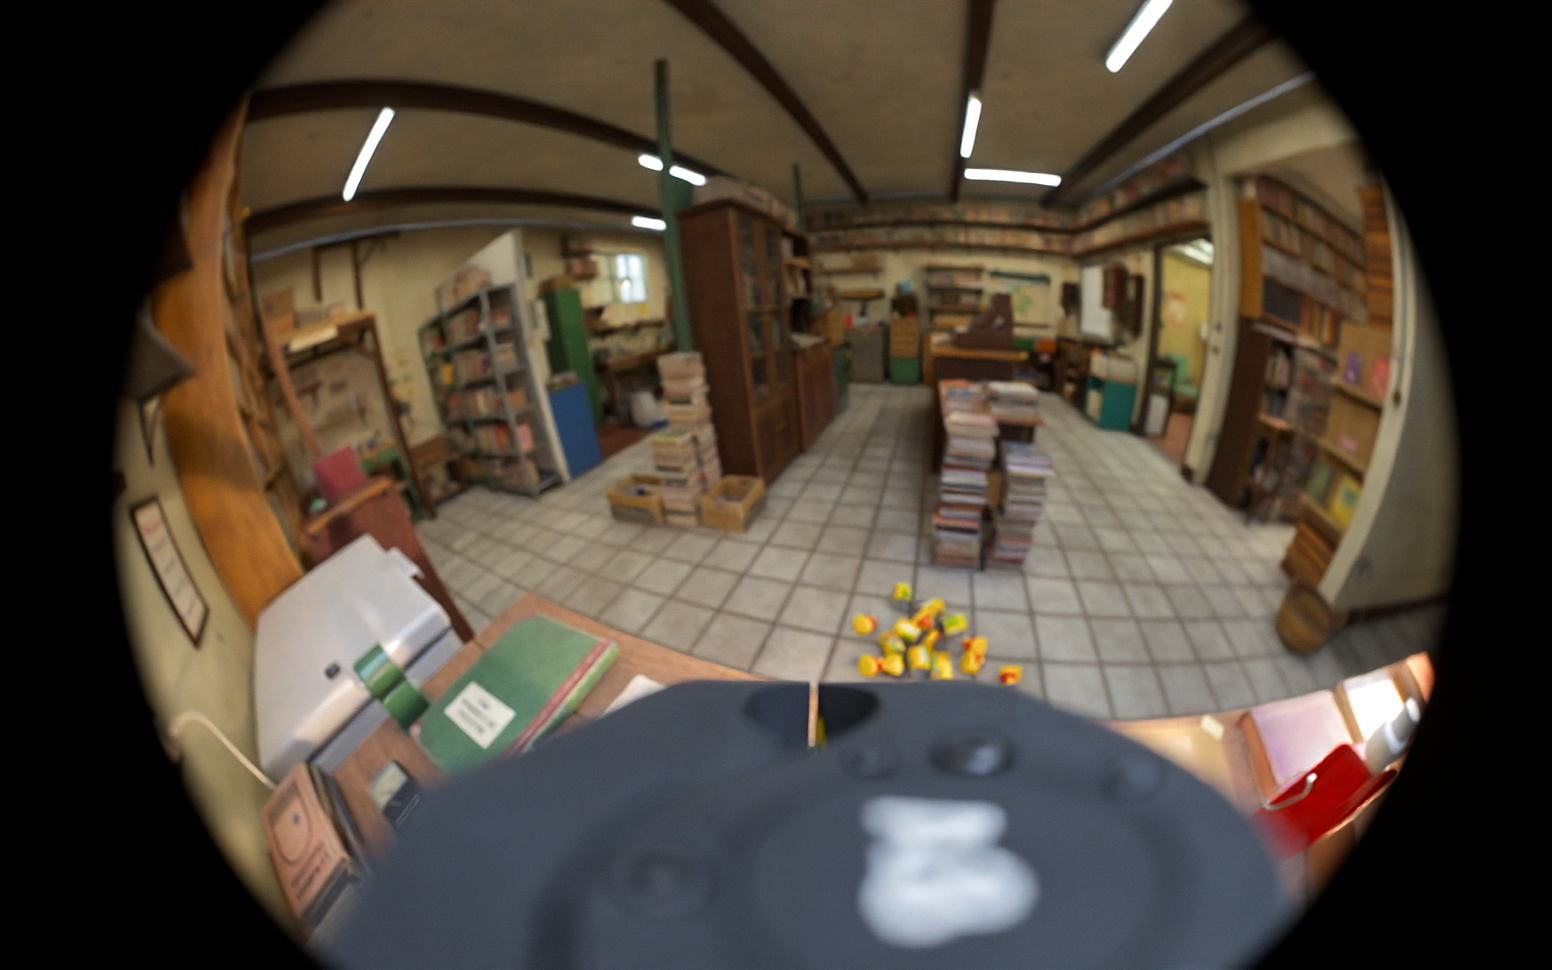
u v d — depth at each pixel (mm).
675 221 1940
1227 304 1486
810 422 3473
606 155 2623
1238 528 1566
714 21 995
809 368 3290
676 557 2110
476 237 3123
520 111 1349
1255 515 1618
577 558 2147
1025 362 5041
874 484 2740
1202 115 757
